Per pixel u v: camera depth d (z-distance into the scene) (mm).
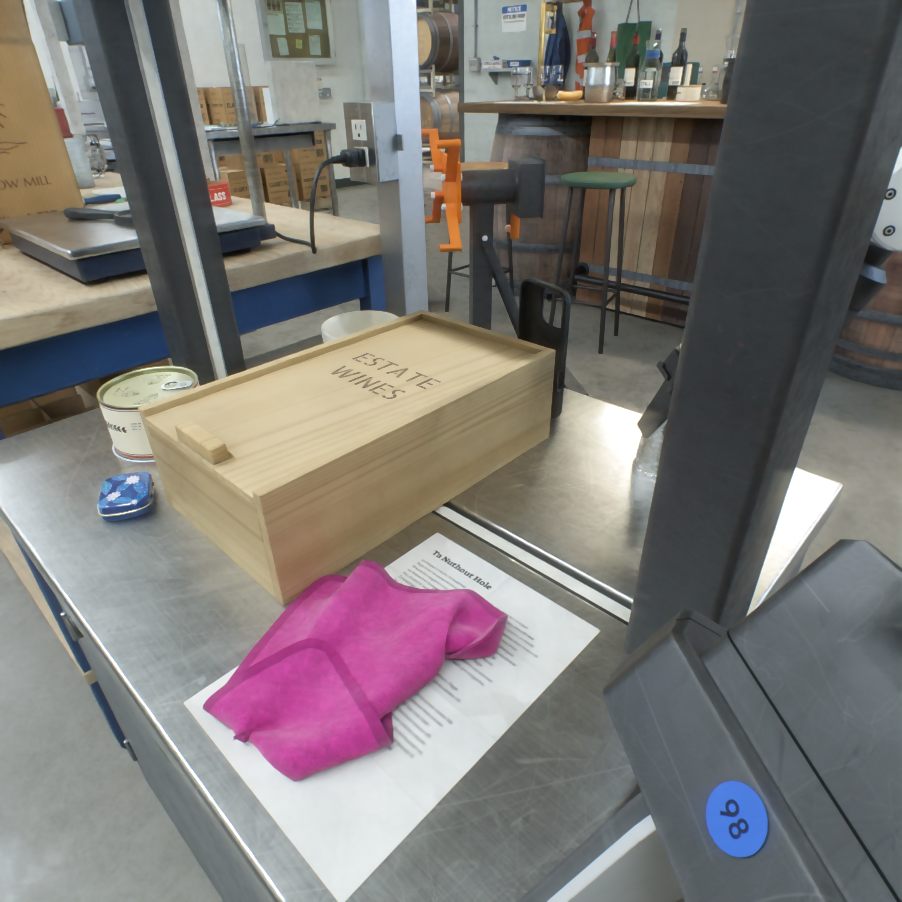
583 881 136
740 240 268
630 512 567
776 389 283
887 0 207
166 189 691
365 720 364
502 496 592
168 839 1046
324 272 1135
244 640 445
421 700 398
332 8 6543
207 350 794
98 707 1271
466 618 450
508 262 3492
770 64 236
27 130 1089
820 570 115
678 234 2907
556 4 5148
